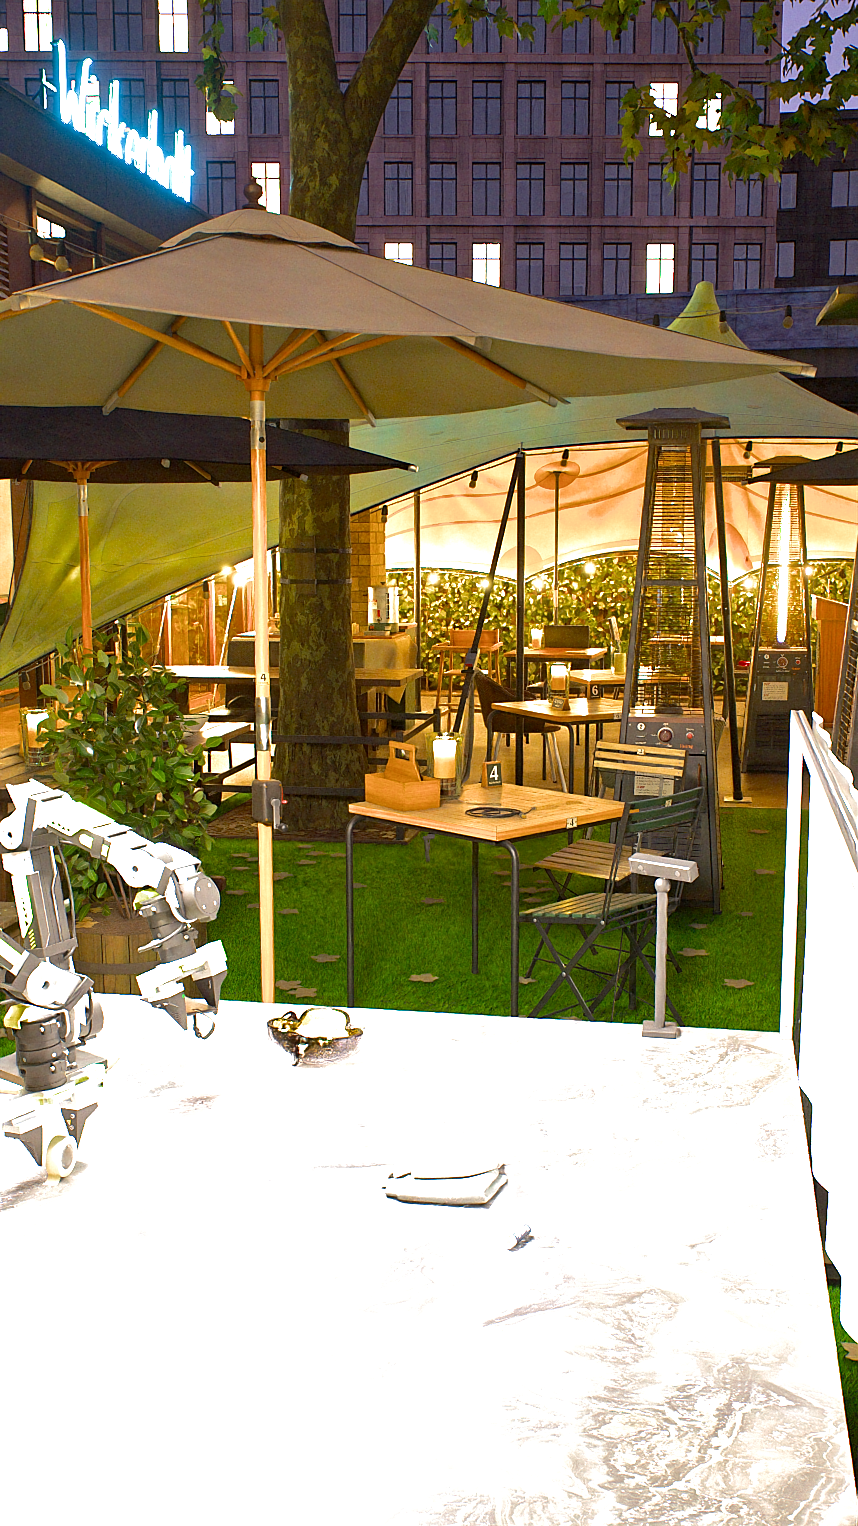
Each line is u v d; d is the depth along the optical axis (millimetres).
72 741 4840
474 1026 2702
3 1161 2120
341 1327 1673
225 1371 1585
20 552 11022
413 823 4939
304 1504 1367
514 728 9646
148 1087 2405
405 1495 1379
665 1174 2073
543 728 9668
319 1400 1531
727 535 14613
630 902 4825
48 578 9107
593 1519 1345
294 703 8505
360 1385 1558
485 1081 2429
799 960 5957
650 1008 5326
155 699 4848
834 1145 1824
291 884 7265
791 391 11008
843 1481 1398
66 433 5415
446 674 12121
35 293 2623
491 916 6655
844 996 1795
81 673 4767
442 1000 5433
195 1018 2302
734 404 10362
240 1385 1559
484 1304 1722
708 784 6615
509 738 11979
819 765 1984
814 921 2343
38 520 9437
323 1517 1348
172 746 4861
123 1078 2445
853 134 8400
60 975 2037
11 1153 2148
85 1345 1637
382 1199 1996
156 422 5723
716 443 8988
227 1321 1686
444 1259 1830
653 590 15472
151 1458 1435
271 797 4098
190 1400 1532
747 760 10616
